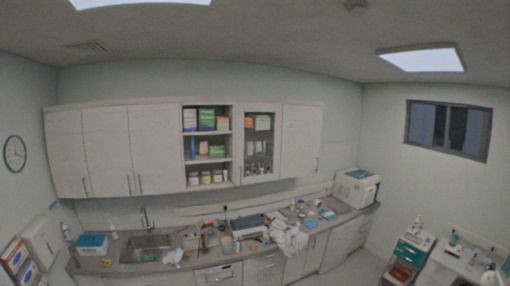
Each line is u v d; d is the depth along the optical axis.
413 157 1.811
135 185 1.316
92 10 0.509
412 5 0.428
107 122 1.157
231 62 1.748
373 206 2.167
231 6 0.702
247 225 1.751
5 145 0.505
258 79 1.884
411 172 1.835
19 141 0.657
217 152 1.602
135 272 1.132
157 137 1.324
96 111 1.107
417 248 1.300
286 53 1.432
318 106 1.824
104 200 1.497
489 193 0.802
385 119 2.192
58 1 0.340
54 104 1.126
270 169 1.756
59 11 0.401
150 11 0.663
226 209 1.929
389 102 2.102
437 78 1.263
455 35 0.457
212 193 1.918
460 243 1.035
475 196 0.974
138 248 1.583
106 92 1.366
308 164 1.909
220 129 1.548
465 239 0.967
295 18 0.796
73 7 0.392
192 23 0.859
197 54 1.471
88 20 0.575
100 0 0.427
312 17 0.762
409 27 0.601
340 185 2.414
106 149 1.184
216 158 1.585
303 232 1.781
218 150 1.601
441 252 1.075
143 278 1.204
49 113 0.934
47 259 0.645
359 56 1.259
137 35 0.909
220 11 0.746
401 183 1.972
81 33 0.674
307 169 1.917
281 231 1.745
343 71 1.883
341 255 2.118
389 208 2.126
